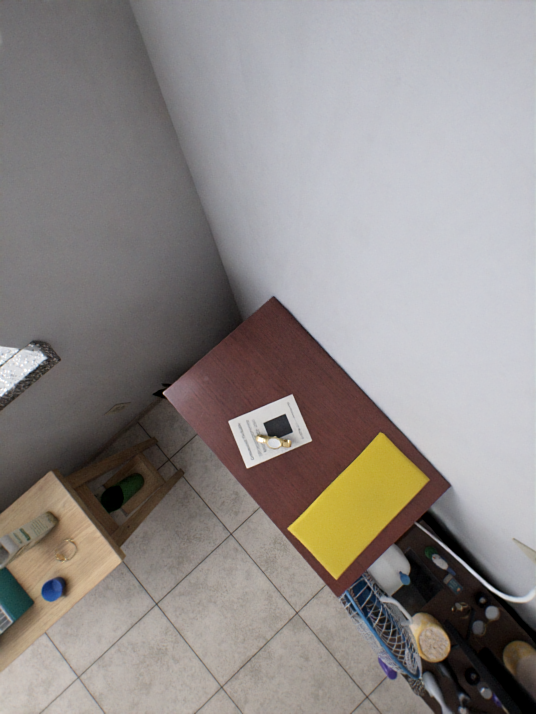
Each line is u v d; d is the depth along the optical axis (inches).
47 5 7.78
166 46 9.00
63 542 28.16
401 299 8.67
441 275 6.72
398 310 9.23
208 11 6.62
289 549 53.75
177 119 12.28
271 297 20.59
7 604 25.83
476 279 6.03
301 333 20.25
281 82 6.41
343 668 51.50
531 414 7.70
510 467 10.81
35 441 29.91
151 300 24.05
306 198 8.85
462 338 7.73
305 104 6.31
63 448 38.13
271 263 16.07
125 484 40.27
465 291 6.49
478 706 31.20
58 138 10.36
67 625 52.62
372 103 5.12
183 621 52.55
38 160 10.45
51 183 11.38
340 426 19.53
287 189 9.34
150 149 13.24
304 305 16.76
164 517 54.54
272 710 50.86
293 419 19.49
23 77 8.53
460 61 3.79
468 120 4.18
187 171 15.83
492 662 27.52
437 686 30.14
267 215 11.98
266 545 53.86
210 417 19.67
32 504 28.57
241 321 53.34
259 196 11.31
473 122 4.15
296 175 8.42
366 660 51.62
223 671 51.60
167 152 14.00
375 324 11.24
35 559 28.01
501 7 3.20
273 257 15.09
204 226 21.08
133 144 12.49
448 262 6.29
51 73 8.89
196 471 55.41
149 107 11.75
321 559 18.49
